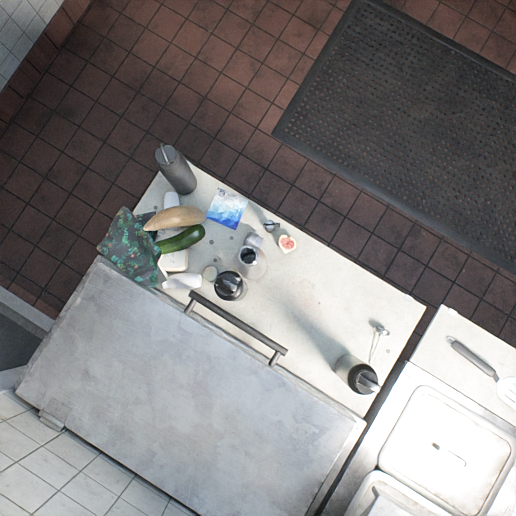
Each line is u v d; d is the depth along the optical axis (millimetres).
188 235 1200
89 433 1115
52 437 1105
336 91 2245
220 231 1276
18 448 986
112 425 1117
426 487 1211
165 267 1215
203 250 1271
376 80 2251
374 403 1303
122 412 1120
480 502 1207
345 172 2206
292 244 1247
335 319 1253
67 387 1125
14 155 2221
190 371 1129
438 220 2184
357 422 1193
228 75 2261
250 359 1133
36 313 2145
